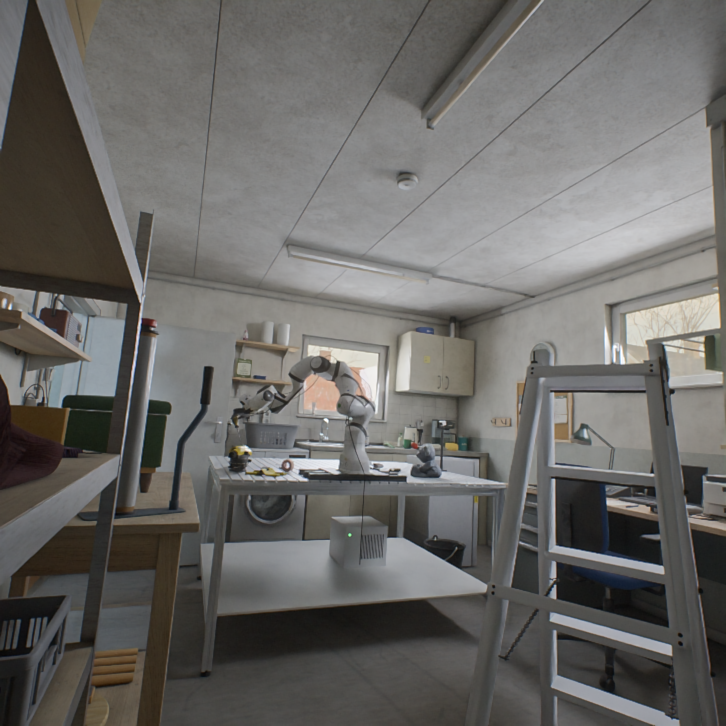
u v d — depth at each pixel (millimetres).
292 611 2649
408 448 4471
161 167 2460
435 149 2158
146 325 1322
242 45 1631
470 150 2150
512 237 3056
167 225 3200
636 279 3329
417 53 1619
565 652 2350
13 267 1035
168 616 1190
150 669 1162
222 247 3545
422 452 2681
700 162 2141
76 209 717
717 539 2477
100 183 558
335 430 4703
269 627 2425
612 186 2381
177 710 1699
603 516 2091
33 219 765
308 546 3198
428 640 2387
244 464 2366
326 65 1697
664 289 3159
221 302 4428
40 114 492
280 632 2375
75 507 638
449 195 2566
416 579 2629
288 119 2009
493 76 1701
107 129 2161
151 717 1151
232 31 1575
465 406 5146
